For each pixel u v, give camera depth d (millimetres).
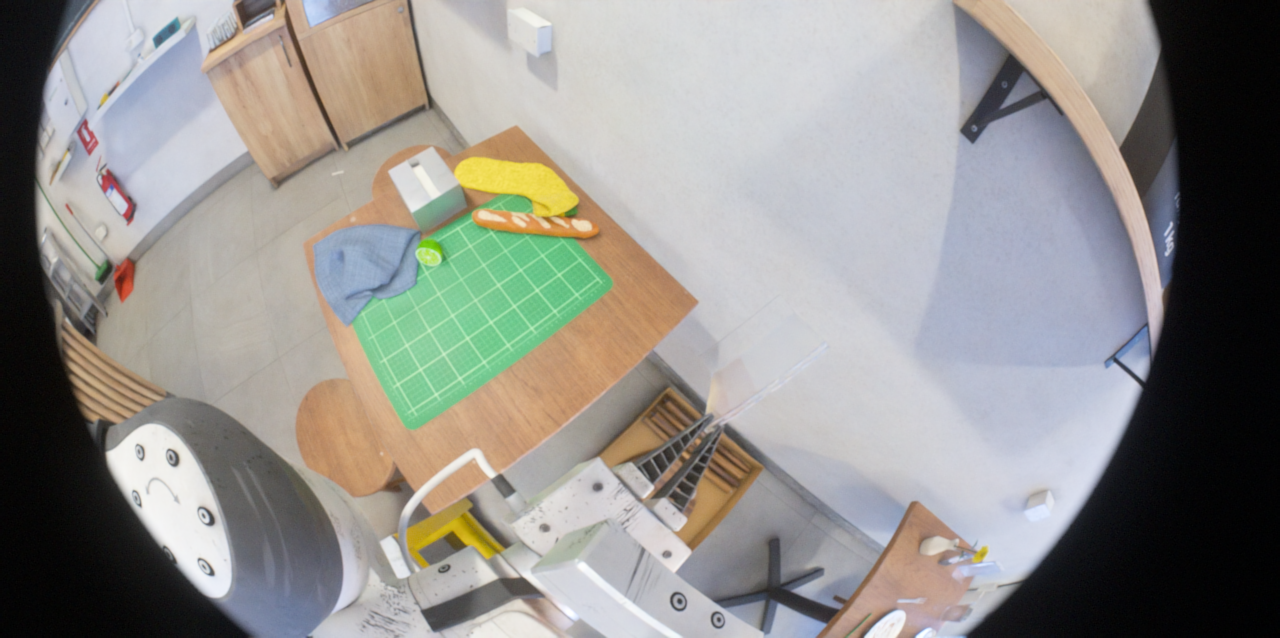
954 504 291
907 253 340
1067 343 125
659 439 991
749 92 435
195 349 719
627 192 773
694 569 671
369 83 1467
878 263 382
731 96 460
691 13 438
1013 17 81
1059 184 141
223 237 1117
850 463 570
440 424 433
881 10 255
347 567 54
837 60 322
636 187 738
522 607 75
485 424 448
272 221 1257
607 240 692
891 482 467
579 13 604
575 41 654
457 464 155
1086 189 106
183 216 1086
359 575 60
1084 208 111
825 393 560
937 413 342
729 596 578
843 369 500
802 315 534
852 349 469
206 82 956
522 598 80
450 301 567
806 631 374
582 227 677
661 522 157
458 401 461
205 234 1085
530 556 112
